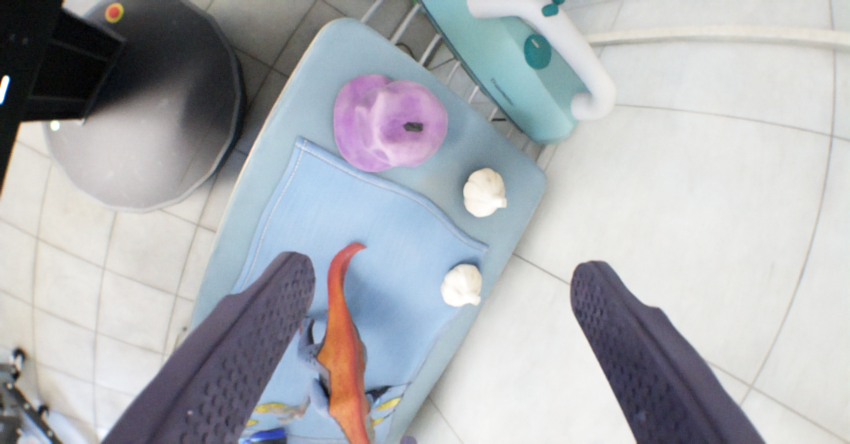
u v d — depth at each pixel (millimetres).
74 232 648
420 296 409
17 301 526
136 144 558
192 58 572
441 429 464
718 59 321
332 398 240
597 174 434
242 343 69
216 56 602
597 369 332
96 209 682
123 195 571
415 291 402
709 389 52
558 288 418
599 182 427
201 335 65
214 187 897
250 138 915
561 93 351
